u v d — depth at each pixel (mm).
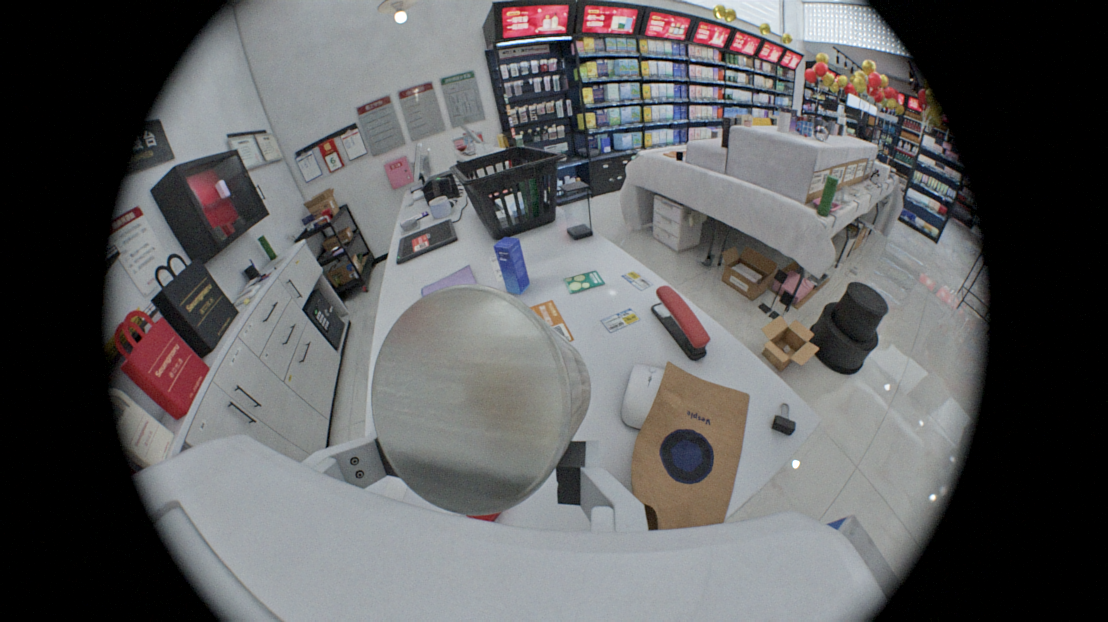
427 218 1219
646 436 342
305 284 1625
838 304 1108
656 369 409
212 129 961
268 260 1610
